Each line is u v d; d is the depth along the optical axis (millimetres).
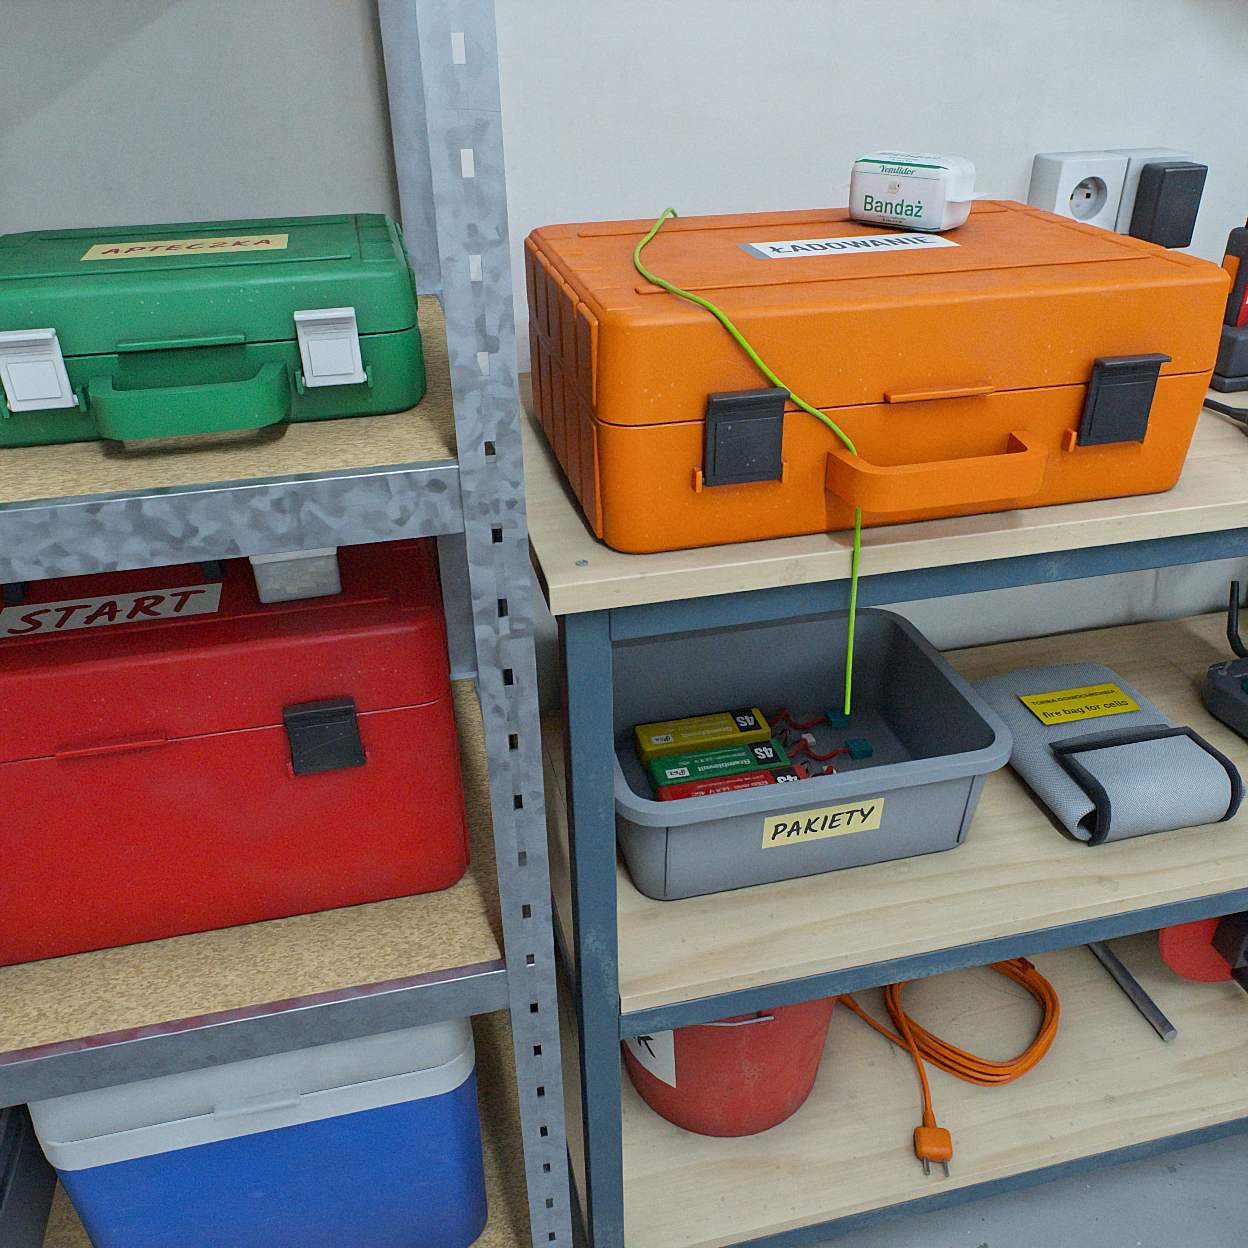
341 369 649
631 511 670
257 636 747
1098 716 1096
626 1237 1062
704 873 940
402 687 777
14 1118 1072
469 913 863
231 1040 784
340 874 848
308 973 812
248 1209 1002
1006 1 978
